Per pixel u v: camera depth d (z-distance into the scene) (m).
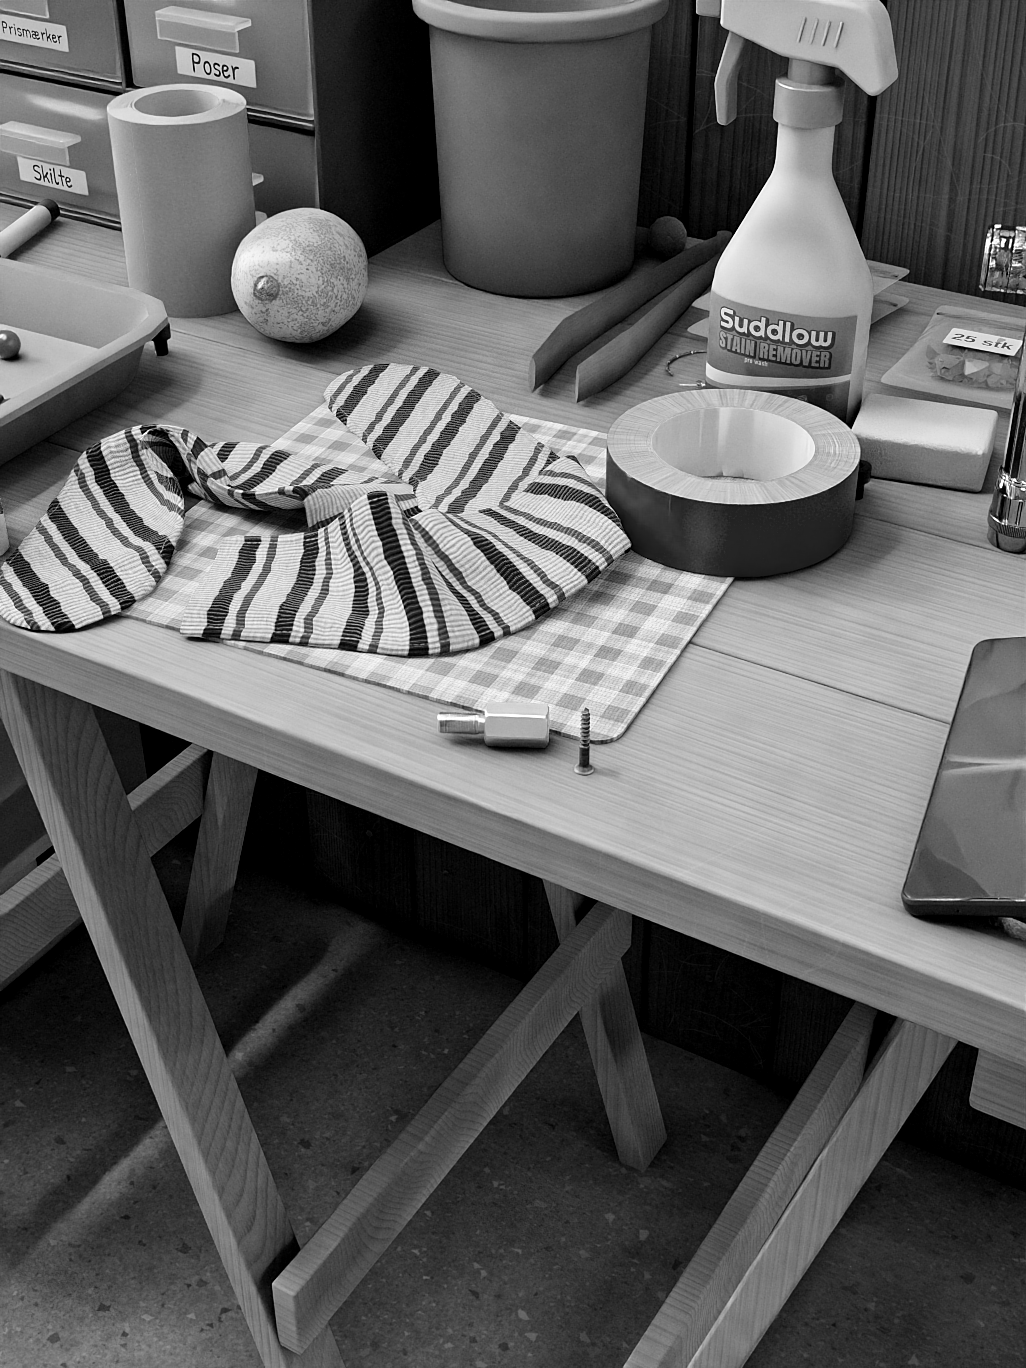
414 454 0.942
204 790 1.601
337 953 1.756
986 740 0.712
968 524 0.895
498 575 0.827
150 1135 1.570
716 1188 1.522
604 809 0.713
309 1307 1.149
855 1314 1.421
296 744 0.757
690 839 0.698
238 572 0.848
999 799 0.683
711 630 0.818
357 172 1.140
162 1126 1.579
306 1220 1.496
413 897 1.728
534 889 1.628
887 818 0.708
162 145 1.044
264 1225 1.147
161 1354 1.393
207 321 1.098
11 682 0.962
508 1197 1.515
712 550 0.844
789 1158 1.220
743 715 0.764
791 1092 1.605
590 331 1.065
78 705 1.000
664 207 1.229
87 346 1.050
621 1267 1.457
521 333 1.083
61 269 1.166
